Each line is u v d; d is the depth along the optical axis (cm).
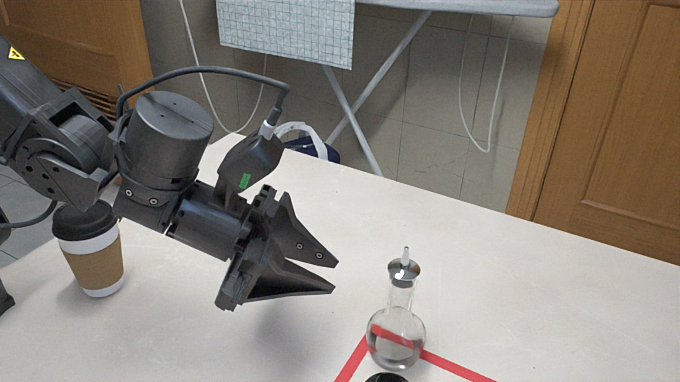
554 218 175.5
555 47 148.5
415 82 176.4
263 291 45.9
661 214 158.5
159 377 51.0
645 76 143.3
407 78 177.1
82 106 44.0
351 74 187.1
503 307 60.2
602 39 143.4
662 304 61.3
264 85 209.3
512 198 177.6
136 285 61.7
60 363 52.1
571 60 148.7
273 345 54.7
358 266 65.6
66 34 182.2
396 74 178.4
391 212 75.8
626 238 166.6
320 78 194.5
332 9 136.7
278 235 49.9
